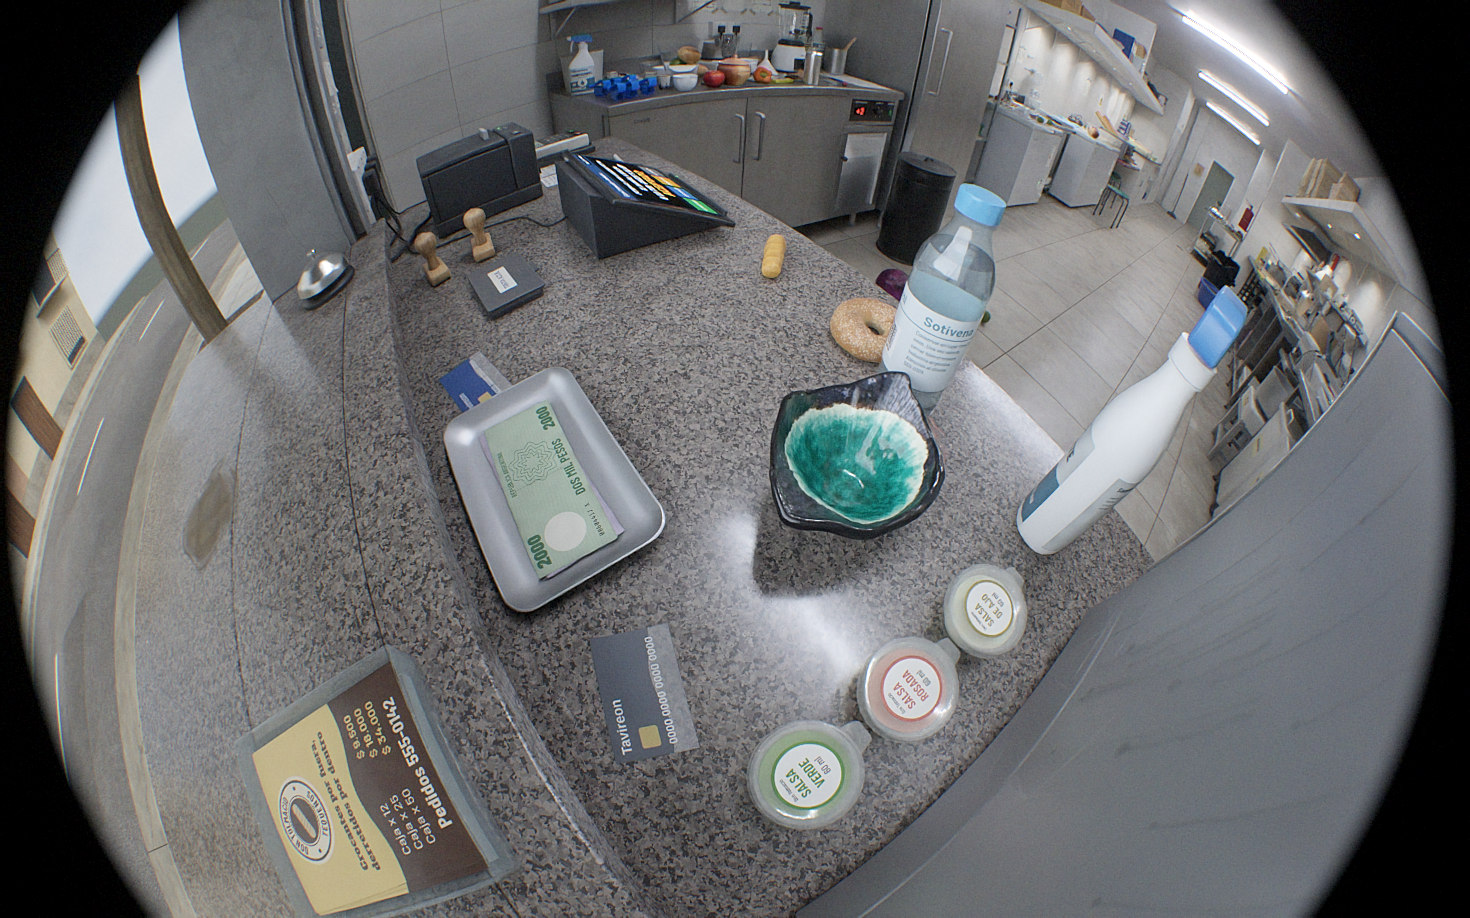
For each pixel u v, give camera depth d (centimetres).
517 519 33.4
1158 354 210.1
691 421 39.5
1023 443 40.3
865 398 34.6
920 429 33.2
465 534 33.0
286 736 14.7
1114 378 187.4
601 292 49.0
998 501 36.6
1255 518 12.8
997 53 146.3
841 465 36.1
